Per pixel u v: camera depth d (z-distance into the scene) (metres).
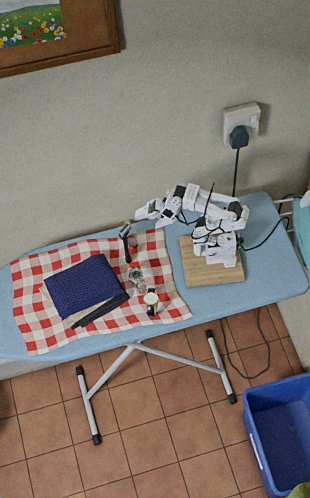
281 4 1.074
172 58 1.109
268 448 2.099
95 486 2.043
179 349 2.254
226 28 1.085
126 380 2.201
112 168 1.339
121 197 1.447
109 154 1.294
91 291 1.325
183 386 2.193
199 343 2.264
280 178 1.585
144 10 0.999
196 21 1.051
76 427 2.127
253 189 1.593
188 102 1.225
